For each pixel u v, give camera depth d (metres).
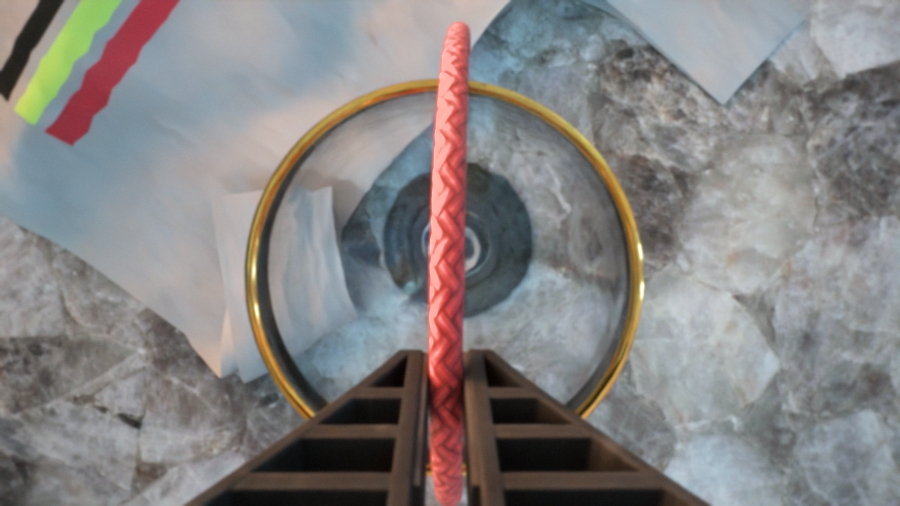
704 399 0.274
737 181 0.268
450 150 0.089
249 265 0.111
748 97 0.266
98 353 0.286
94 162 0.274
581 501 0.062
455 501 0.107
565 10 0.268
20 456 0.291
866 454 0.272
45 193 0.268
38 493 0.291
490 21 0.252
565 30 0.269
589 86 0.270
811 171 0.267
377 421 0.082
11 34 0.257
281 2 0.258
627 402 0.276
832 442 0.272
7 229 0.286
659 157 0.270
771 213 0.268
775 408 0.273
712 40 0.264
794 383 0.272
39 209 0.269
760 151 0.267
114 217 0.279
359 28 0.270
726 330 0.272
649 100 0.269
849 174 0.266
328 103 0.267
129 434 0.288
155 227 0.279
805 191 0.267
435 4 0.258
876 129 0.265
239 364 0.260
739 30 0.263
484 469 0.065
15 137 0.257
